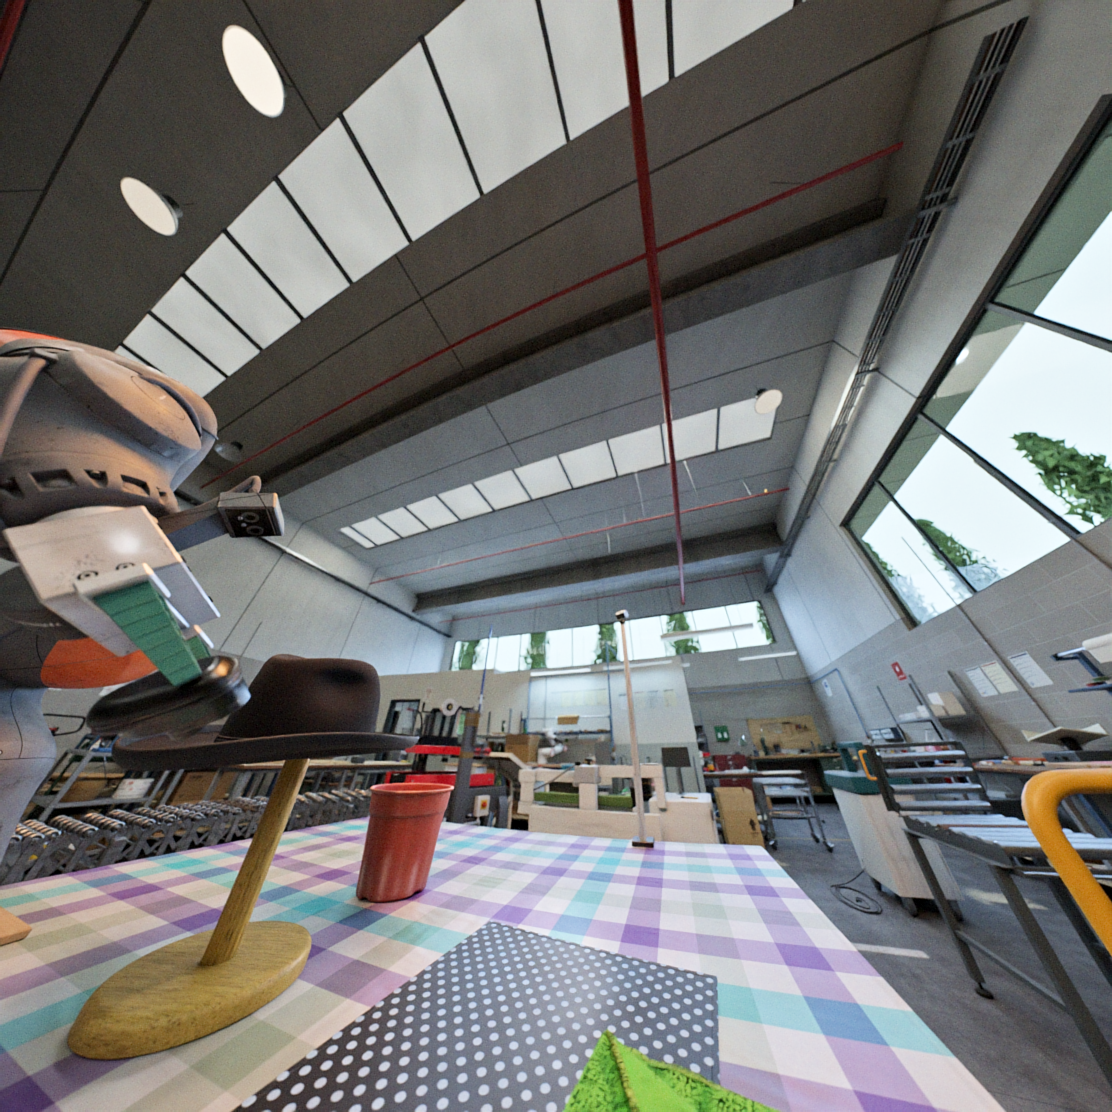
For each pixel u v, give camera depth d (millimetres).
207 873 492
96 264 3265
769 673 7490
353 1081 192
